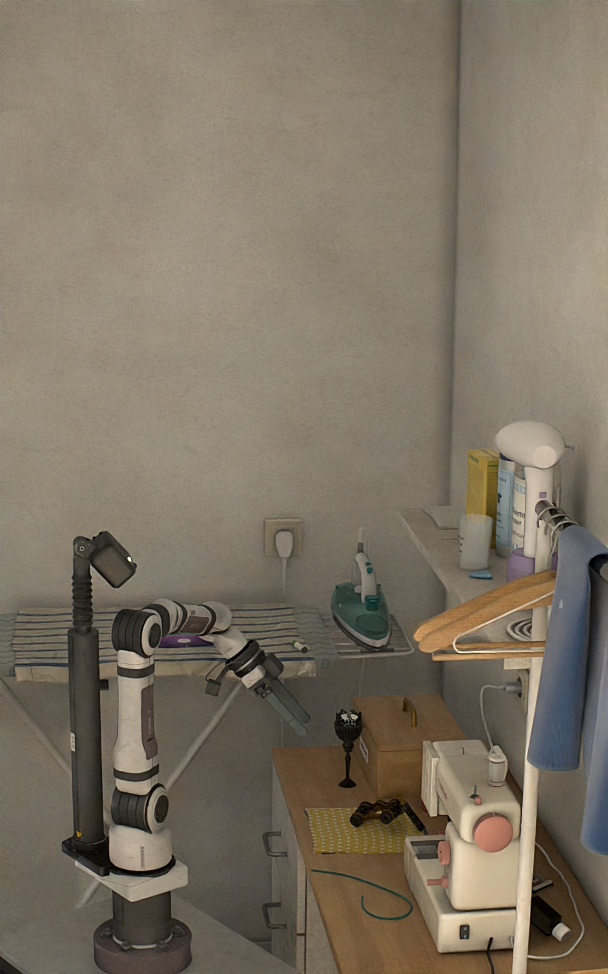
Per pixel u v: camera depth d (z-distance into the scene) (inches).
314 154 154.78
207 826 168.32
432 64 154.20
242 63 152.09
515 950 106.16
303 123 154.01
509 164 138.14
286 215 155.74
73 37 149.67
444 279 158.90
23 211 152.67
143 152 152.82
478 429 151.13
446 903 112.90
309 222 156.15
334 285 157.76
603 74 113.06
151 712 119.18
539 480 114.02
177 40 150.89
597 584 92.46
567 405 124.13
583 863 121.67
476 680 153.61
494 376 145.07
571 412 123.19
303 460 161.14
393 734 137.63
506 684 136.75
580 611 90.17
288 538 161.09
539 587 97.37
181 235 154.97
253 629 154.94
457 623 97.24
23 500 158.67
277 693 130.42
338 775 140.77
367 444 161.56
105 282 155.07
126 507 160.05
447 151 156.20
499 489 126.82
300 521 162.10
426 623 98.95
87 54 150.18
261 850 169.62
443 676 167.11
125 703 118.13
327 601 164.56
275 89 152.99
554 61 124.33
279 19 151.58
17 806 165.41
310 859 125.93
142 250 154.83
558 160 124.38
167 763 166.29
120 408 157.87
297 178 155.09
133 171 153.10
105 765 165.55
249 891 170.49
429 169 156.38
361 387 160.25
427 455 162.53
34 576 160.44
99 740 121.88
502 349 142.19
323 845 128.04
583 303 119.56
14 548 159.59
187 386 158.19
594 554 88.92
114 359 156.77
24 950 124.36
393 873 123.87
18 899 167.65
